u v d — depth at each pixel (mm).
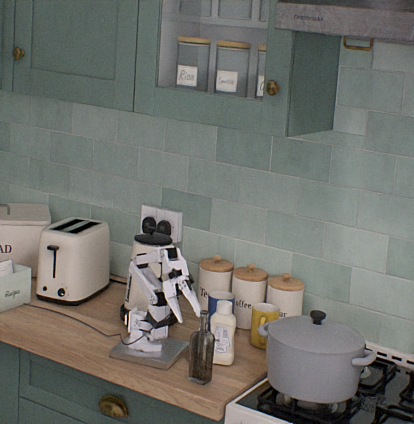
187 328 2537
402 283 2429
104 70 2505
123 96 2469
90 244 2659
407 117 2367
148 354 2270
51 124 3054
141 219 2846
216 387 2151
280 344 2037
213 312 2498
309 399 2020
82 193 3014
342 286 2528
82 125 2980
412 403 2187
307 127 2329
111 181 2940
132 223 2912
